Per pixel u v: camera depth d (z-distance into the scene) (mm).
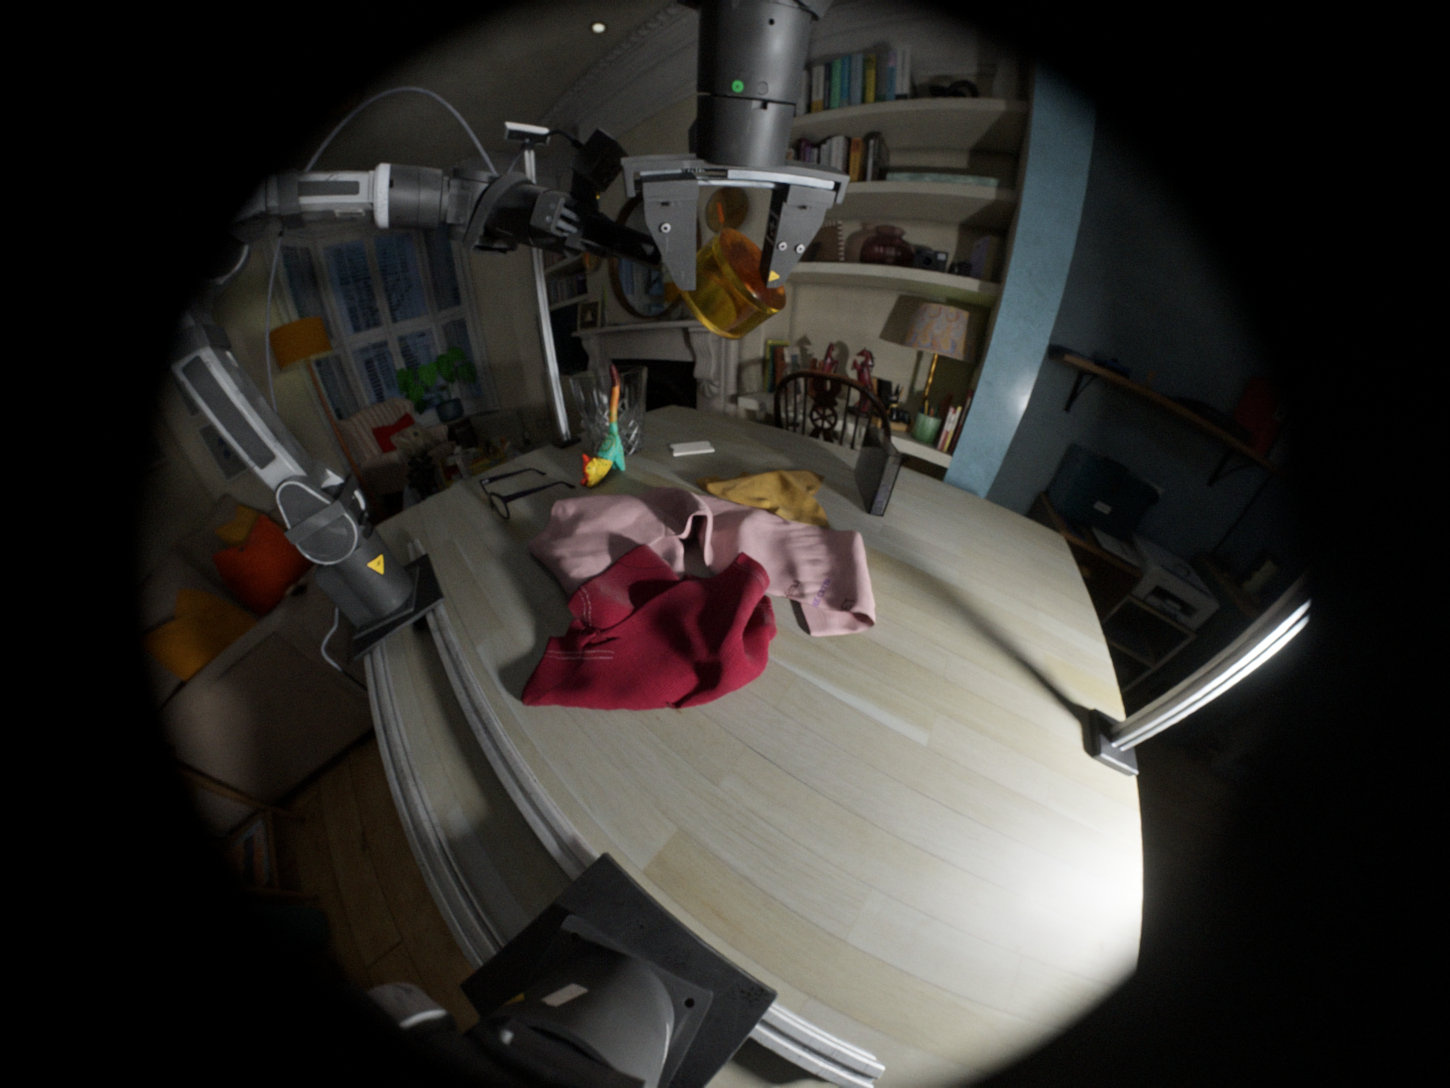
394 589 250
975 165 525
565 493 511
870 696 243
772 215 155
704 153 103
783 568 363
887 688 248
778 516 453
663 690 232
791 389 1237
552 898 120
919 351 1126
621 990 59
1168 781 471
